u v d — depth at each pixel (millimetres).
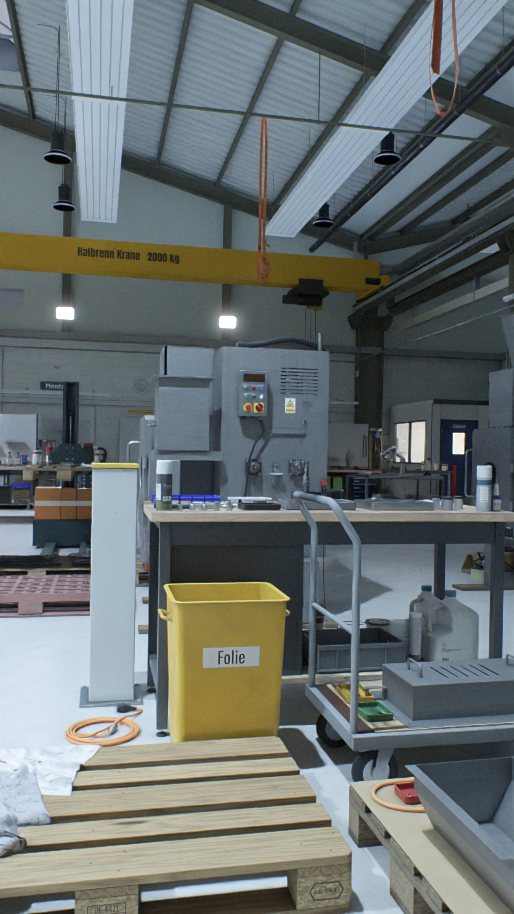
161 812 2099
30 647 4347
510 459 5997
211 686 2626
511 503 5967
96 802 2122
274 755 2499
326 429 5170
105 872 1768
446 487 17460
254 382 4978
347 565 7882
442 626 3430
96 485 3376
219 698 2634
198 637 2609
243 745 2558
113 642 3397
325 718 2722
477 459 6506
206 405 4891
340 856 1861
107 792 2185
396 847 1915
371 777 2511
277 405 5097
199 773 2327
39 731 3043
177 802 2130
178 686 2613
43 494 8817
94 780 2264
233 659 2638
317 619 3647
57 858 1825
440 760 2822
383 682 2824
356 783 2265
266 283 17602
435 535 3251
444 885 1732
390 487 19792
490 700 2637
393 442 19642
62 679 3745
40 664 4003
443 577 3865
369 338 19617
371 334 19628
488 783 2033
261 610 2652
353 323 19388
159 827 1986
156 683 3038
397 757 2843
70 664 4013
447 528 3262
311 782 2611
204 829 1979
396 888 1910
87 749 2489
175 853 1858
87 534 8914
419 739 2472
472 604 5878
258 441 5072
